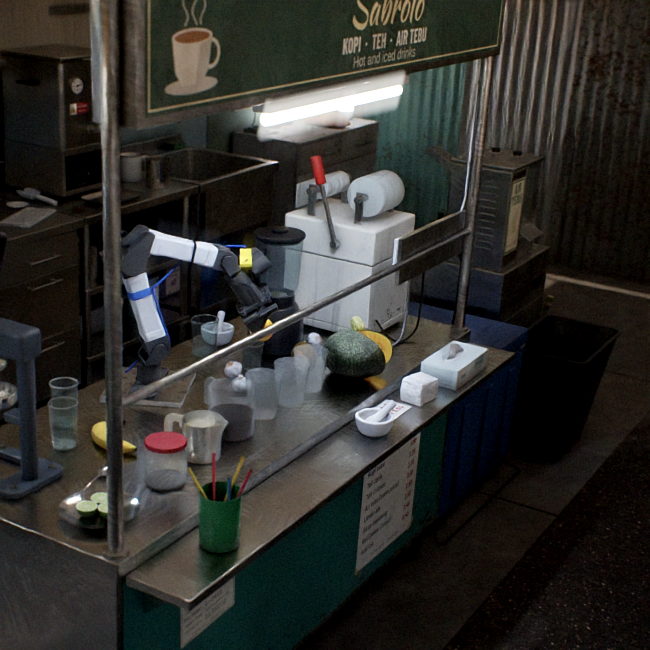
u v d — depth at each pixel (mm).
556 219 7143
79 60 4746
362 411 2993
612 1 6577
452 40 2989
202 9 2062
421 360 3384
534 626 3581
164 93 2027
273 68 2304
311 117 6777
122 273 2902
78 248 4885
